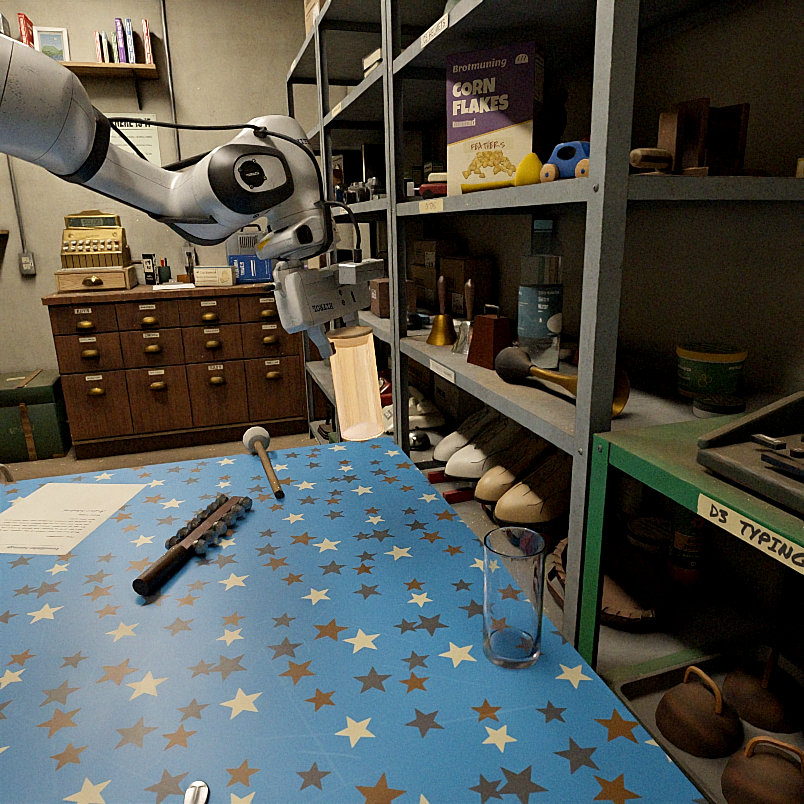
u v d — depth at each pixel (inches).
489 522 58.11
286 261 31.20
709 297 47.33
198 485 48.12
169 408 132.94
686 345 41.96
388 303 79.89
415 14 87.05
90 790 21.65
